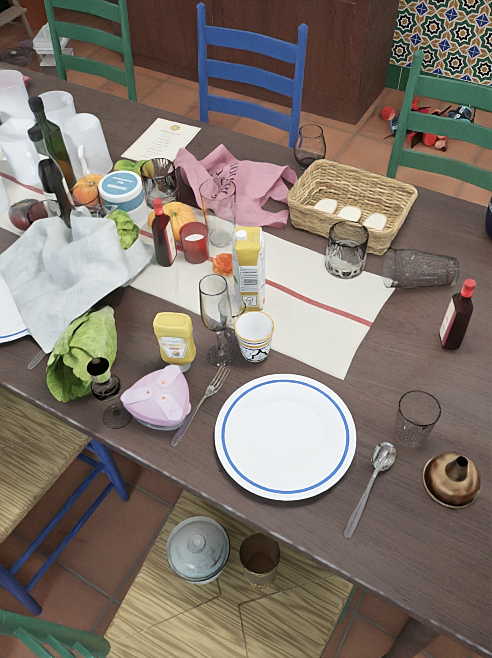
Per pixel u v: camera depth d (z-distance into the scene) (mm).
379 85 3140
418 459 1050
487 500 999
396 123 2910
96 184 1510
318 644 1137
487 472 1030
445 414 1106
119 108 1827
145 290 1334
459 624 880
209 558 1144
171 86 3355
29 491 1358
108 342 1143
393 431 1087
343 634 1550
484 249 1378
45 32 3337
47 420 1476
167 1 3062
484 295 1288
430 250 1383
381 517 987
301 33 1739
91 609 1612
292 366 1188
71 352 1112
